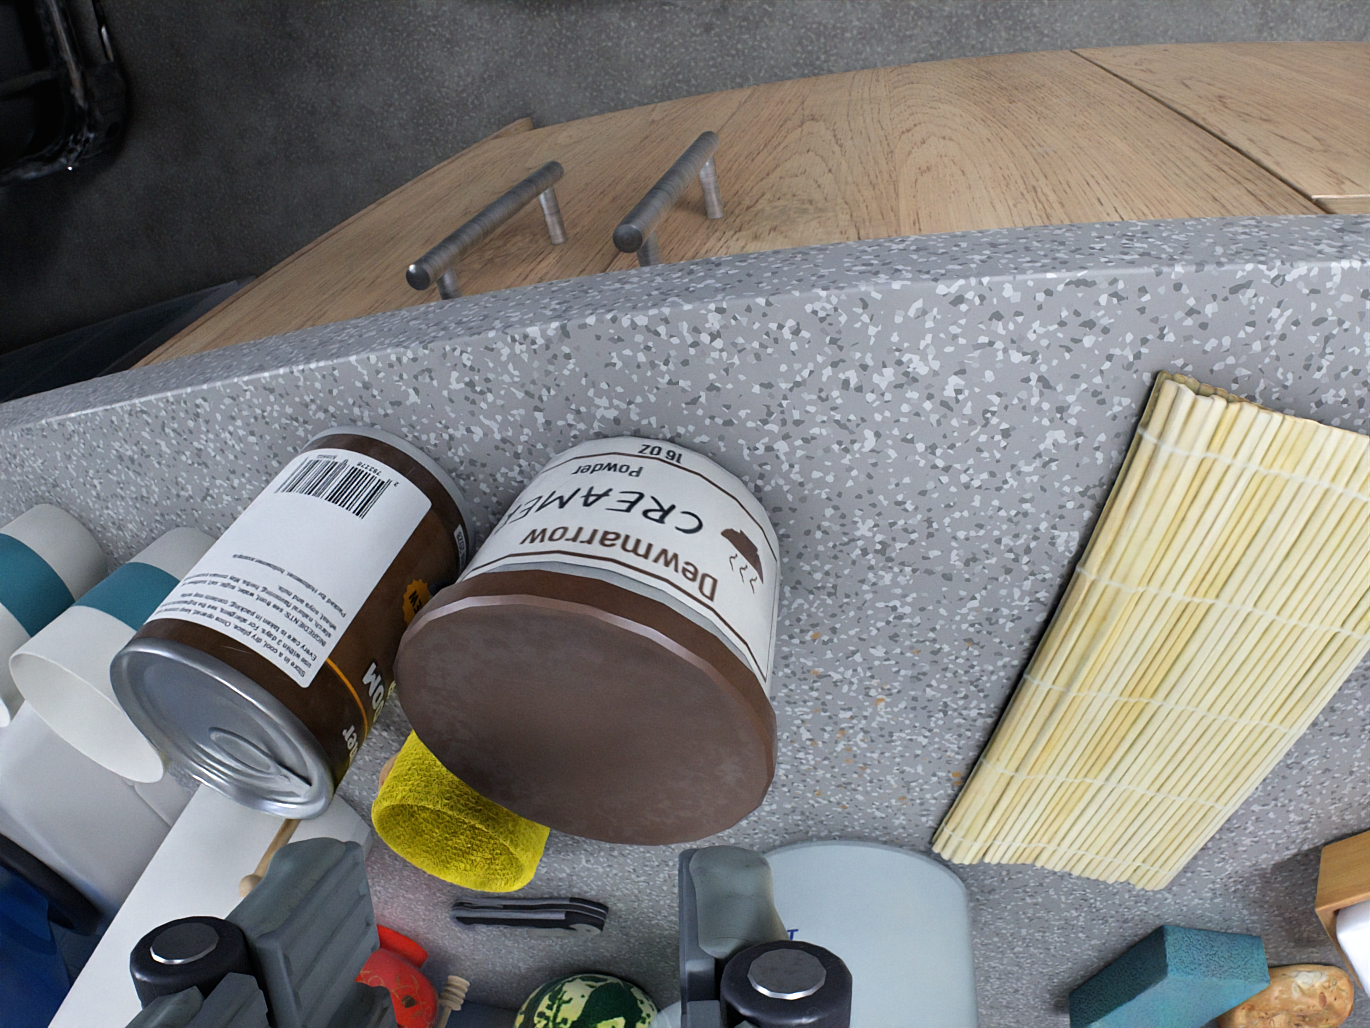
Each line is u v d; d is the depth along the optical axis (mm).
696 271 242
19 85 926
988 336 207
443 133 1102
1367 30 740
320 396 267
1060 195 358
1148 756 283
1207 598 232
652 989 549
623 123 799
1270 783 289
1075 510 233
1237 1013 385
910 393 222
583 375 241
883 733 313
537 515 218
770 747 198
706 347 227
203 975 80
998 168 411
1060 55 718
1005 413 219
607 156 654
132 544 349
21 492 348
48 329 1502
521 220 527
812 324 216
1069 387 210
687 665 183
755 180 479
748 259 241
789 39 937
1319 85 493
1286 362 189
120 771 300
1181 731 271
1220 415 190
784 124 617
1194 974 348
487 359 244
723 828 224
